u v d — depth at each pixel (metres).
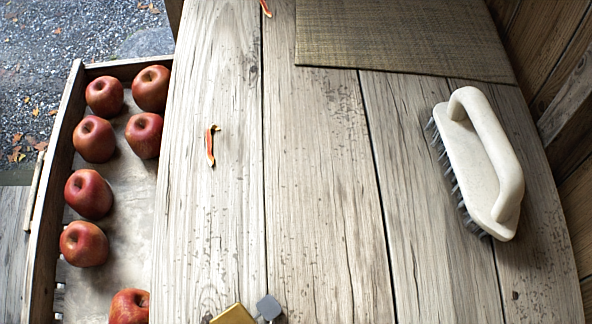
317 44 0.504
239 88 0.475
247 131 0.445
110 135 0.639
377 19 0.533
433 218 0.392
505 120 0.453
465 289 0.354
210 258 0.374
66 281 0.556
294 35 0.520
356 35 0.515
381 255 0.375
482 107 0.358
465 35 0.522
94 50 1.907
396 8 0.546
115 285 0.558
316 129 0.446
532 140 0.439
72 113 0.671
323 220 0.394
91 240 0.532
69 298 0.543
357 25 0.525
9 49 1.969
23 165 1.569
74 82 0.677
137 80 0.664
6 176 1.532
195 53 0.505
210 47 0.510
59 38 1.976
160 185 0.413
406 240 0.382
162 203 0.402
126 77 0.747
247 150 0.433
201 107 0.462
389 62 0.493
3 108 1.737
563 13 0.437
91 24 2.023
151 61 0.717
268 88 0.475
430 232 0.385
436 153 0.430
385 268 0.368
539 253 0.367
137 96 0.667
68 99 0.654
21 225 1.417
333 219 0.394
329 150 0.433
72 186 0.572
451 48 0.508
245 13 0.543
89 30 1.993
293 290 0.359
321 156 0.429
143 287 0.559
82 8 2.101
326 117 0.454
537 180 0.411
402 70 0.487
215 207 0.401
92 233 0.537
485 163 0.382
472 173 0.376
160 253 0.376
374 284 0.361
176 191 0.409
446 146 0.398
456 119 0.405
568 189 0.464
